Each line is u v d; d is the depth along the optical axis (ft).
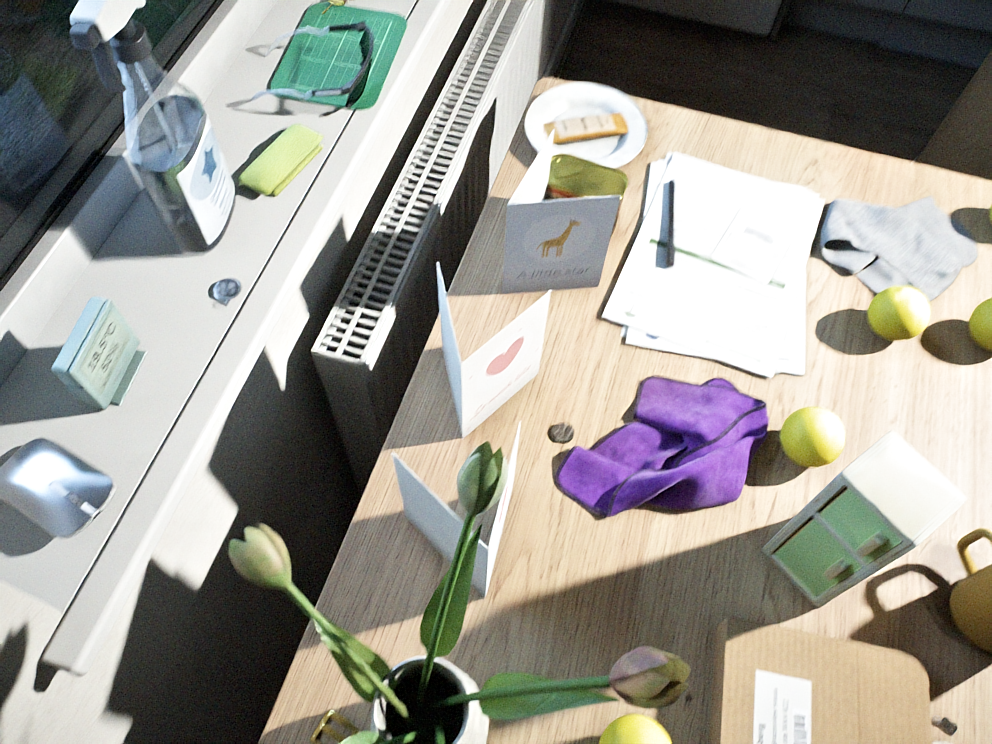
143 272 2.661
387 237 3.393
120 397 2.418
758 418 2.875
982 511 2.772
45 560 2.177
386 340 3.233
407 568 2.618
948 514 2.034
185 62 2.924
